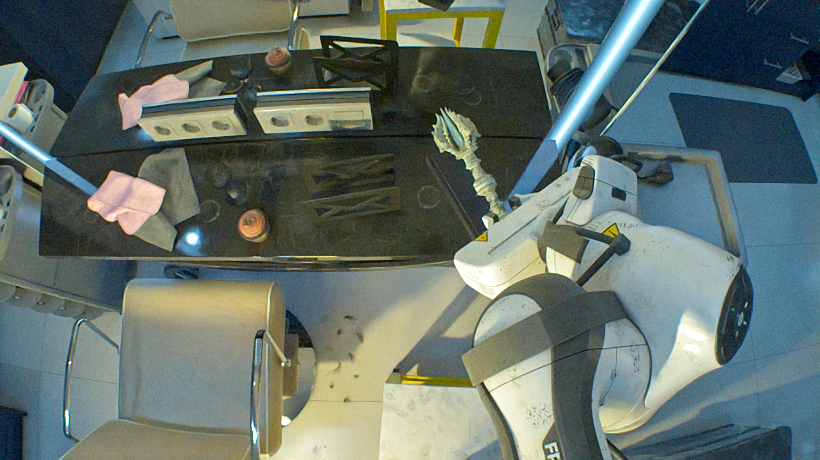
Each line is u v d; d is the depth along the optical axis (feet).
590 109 2.543
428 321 5.353
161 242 2.581
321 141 2.864
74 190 2.707
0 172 2.788
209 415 3.295
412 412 2.594
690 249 0.810
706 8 5.113
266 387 3.410
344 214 2.686
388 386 2.646
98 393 4.820
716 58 6.219
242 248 2.600
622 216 1.046
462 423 2.576
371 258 2.656
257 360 2.910
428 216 2.703
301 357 5.090
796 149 6.527
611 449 0.996
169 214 2.649
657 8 1.653
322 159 2.818
